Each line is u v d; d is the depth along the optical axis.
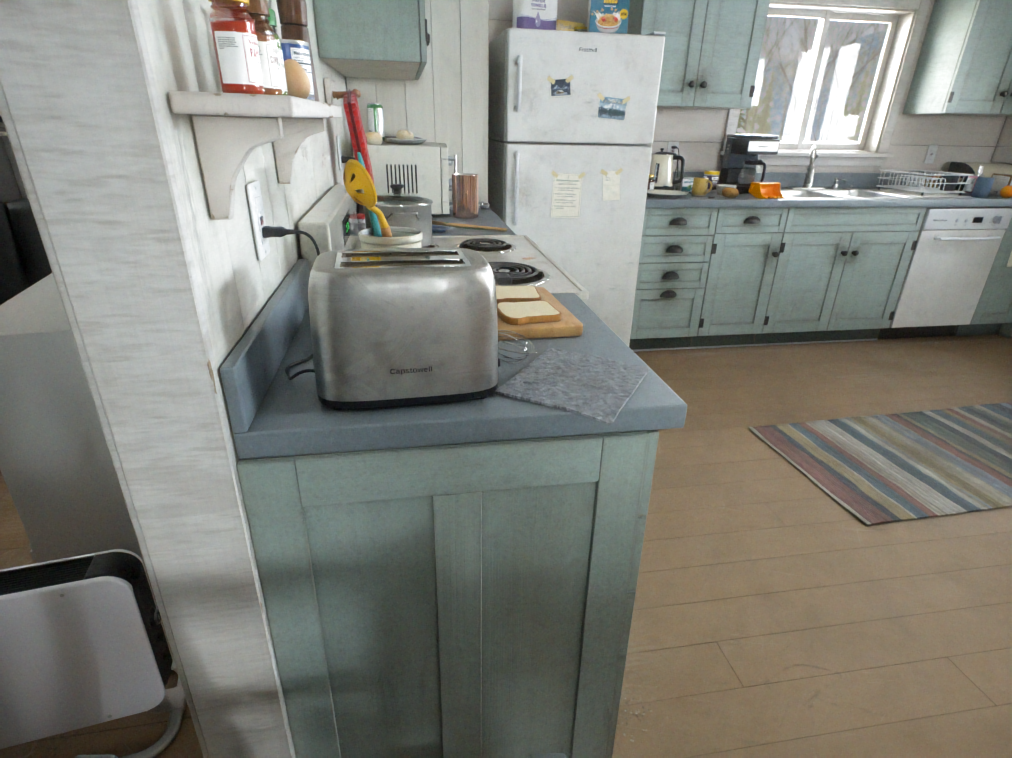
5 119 0.536
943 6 3.481
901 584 1.783
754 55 3.168
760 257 3.382
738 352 3.579
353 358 0.746
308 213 1.300
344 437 0.749
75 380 1.521
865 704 1.409
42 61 0.520
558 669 1.010
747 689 1.436
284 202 1.118
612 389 0.856
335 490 0.771
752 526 2.020
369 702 0.959
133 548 1.759
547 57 2.595
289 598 0.831
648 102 2.753
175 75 0.609
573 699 1.051
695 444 2.530
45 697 1.187
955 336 3.958
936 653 1.552
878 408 2.905
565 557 0.905
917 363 3.481
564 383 0.871
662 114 3.518
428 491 0.798
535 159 2.767
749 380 3.186
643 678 1.456
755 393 3.032
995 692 1.451
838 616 1.659
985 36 3.365
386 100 2.593
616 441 0.820
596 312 3.158
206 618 0.805
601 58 2.637
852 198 3.341
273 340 0.882
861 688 1.448
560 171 2.811
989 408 2.922
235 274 0.778
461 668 0.954
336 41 1.713
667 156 3.386
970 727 1.364
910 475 2.336
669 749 1.293
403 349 0.756
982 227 3.542
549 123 2.712
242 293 0.806
